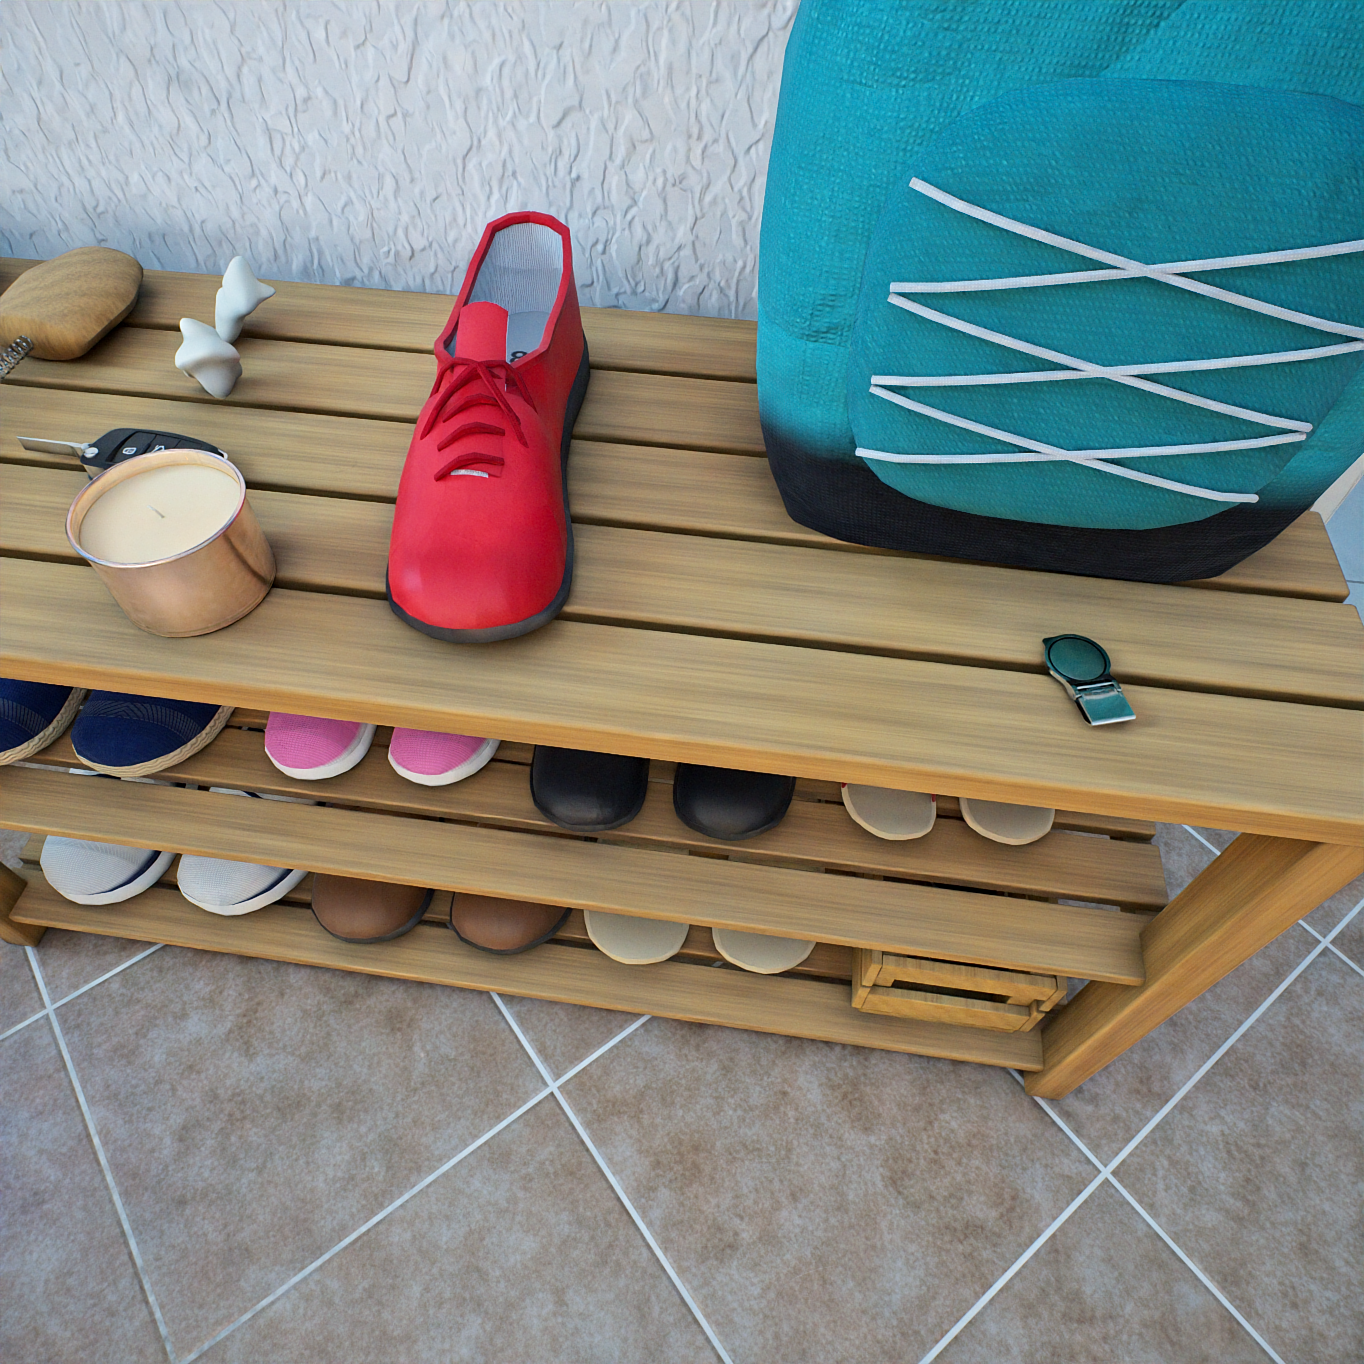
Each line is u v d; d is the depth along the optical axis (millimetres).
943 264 354
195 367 542
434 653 459
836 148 350
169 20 554
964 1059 760
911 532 487
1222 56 304
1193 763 423
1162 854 925
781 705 441
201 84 580
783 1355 684
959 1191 748
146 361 600
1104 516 434
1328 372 362
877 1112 783
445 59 549
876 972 700
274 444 552
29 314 572
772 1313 699
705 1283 710
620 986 789
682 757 442
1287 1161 762
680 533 519
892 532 489
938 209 340
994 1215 738
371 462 542
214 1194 745
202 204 643
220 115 594
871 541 499
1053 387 383
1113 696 436
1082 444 401
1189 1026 826
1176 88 307
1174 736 431
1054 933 610
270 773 679
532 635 466
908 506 469
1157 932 584
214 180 628
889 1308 701
